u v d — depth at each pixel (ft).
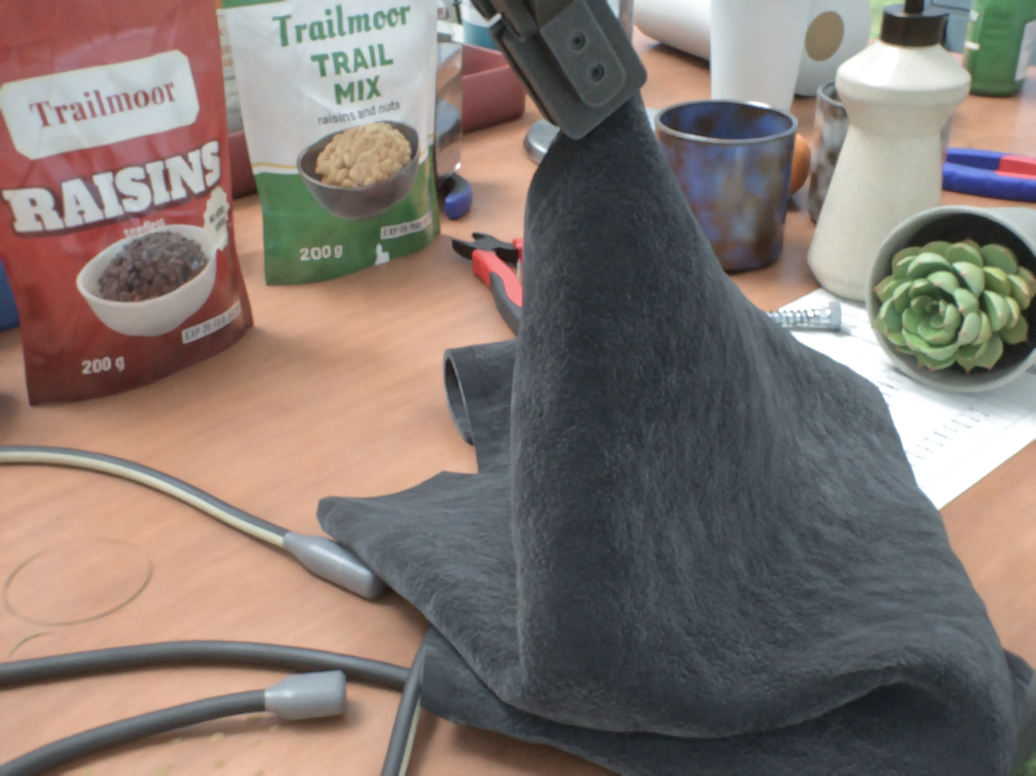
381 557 1.464
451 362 1.952
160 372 2.040
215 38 1.995
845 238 2.249
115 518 1.705
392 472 1.803
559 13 1.191
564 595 1.222
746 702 1.231
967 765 1.207
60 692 1.410
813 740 1.259
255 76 2.188
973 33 3.400
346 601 1.547
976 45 3.398
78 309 1.913
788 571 1.413
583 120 1.280
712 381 1.367
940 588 1.389
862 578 1.420
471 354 1.908
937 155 2.204
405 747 1.292
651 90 3.533
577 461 1.253
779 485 1.479
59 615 1.527
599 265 1.295
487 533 1.502
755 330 1.526
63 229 1.859
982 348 1.924
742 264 2.399
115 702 1.395
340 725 1.362
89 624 1.512
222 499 1.744
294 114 2.235
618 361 1.284
